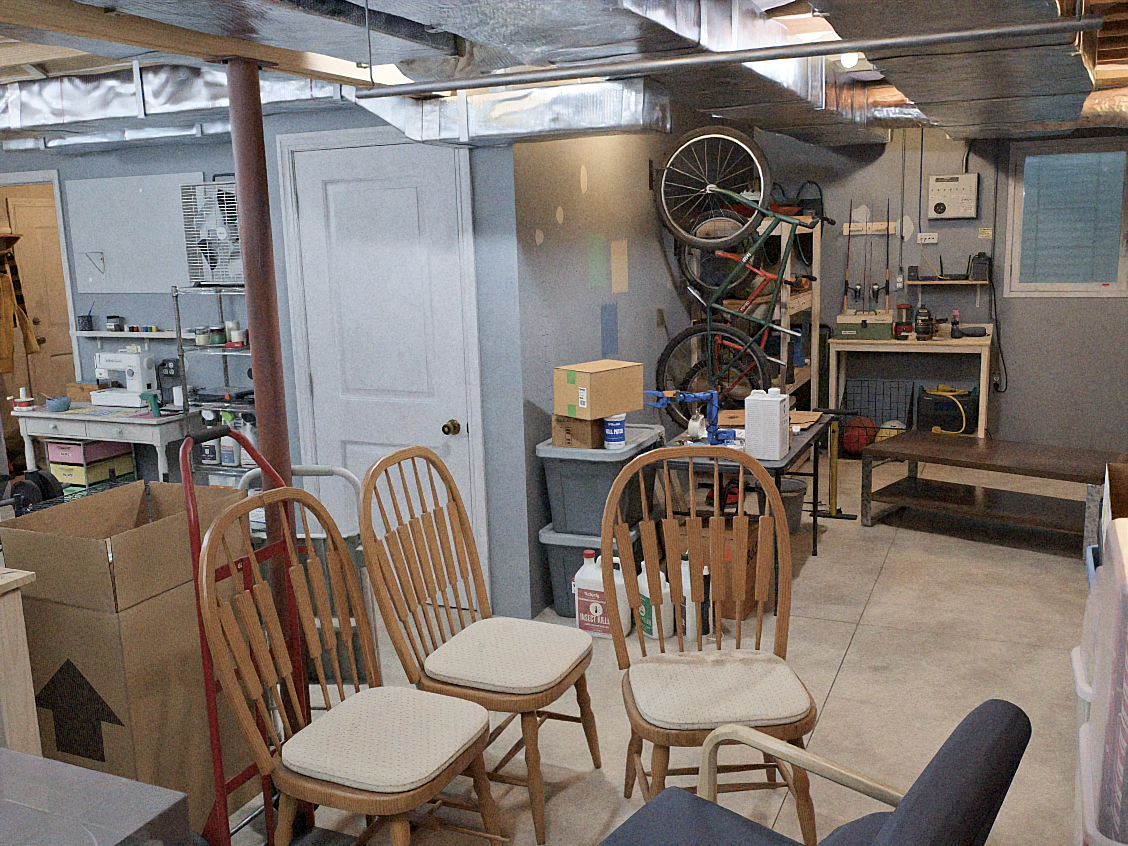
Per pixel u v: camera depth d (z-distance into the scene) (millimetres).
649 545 2997
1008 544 5323
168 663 2801
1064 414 7142
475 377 4376
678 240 6139
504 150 4152
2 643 2454
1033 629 4231
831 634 4246
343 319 4623
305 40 2649
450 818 3006
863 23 2622
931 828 1554
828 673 3883
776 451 4281
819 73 4539
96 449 5949
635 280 5499
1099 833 1789
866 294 7536
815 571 5009
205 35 2707
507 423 4374
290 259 4661
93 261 6115
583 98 3555
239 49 2825
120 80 4383
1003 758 1789
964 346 6839
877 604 4558
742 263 5554
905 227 7343
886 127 6114
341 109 4348
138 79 4332
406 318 4487
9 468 7652
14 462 7880
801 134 6113
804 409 7691
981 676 3817
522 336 4294
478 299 4323
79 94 4490
